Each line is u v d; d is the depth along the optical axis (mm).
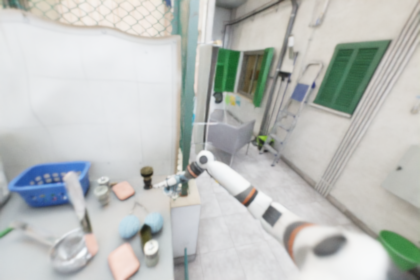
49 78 597
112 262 453
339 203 2013
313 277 117
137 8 3945
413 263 1266
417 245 1399
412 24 1413
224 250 1427
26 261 455
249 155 3012
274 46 3187
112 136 762
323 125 2218
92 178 826
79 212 359
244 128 2373
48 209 604
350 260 169
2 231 508
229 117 5052
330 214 1933
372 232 1694
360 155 1801
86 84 648
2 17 533
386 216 1594
